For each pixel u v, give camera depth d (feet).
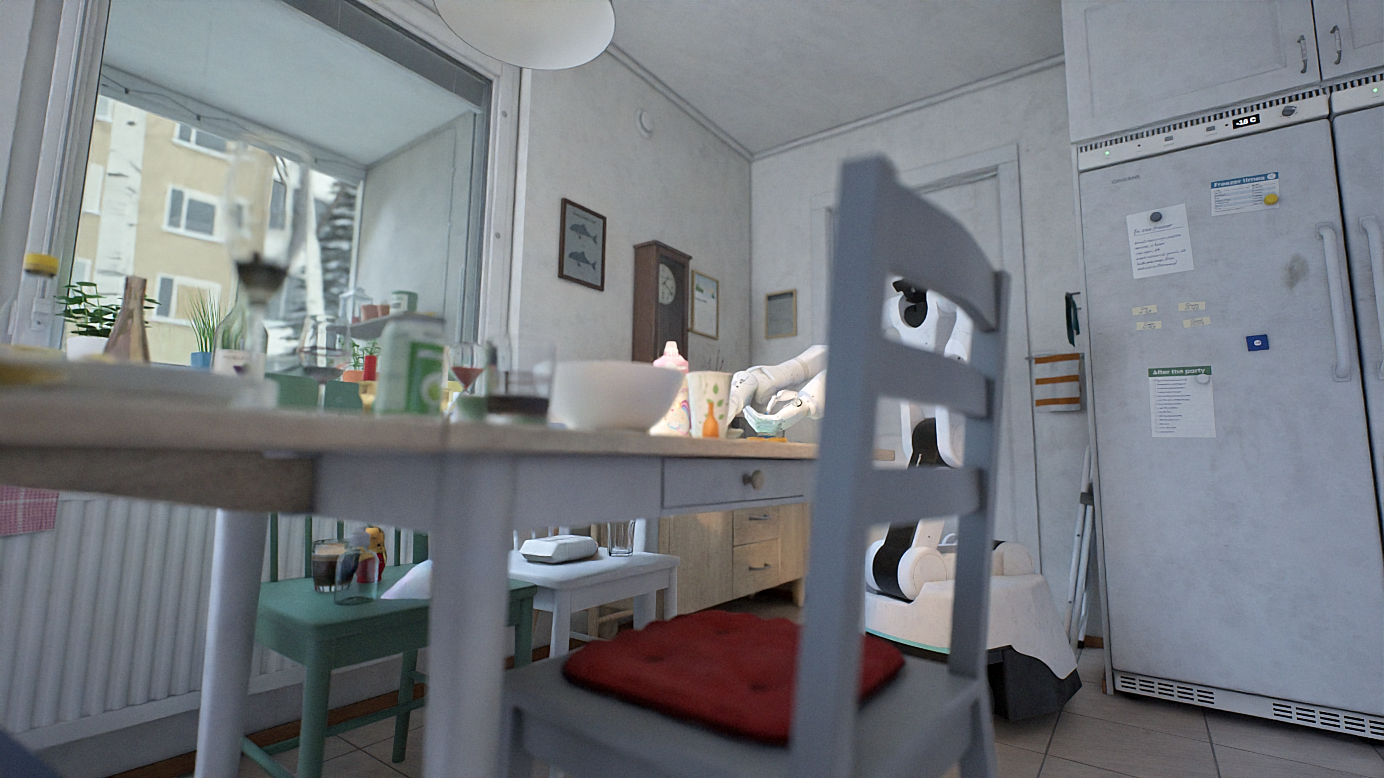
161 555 4.239
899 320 6.630
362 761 4.706
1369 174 5.400
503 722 2.288
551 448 2.020
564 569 4.641
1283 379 5.583
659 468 2.813
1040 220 8.846
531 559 4.981
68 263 4.328
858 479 1.530
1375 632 5.089
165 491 2.207
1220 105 6.215
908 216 1.749
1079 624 6.868
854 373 1.543
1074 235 8.573
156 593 4.205
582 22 4.156
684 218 10.060
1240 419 5.727
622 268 8.753
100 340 4.029
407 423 1.629
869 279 1.543
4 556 3.669
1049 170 8.848
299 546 4.930
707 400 3.254
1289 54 5.939
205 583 4.439
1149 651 5.933
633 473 2.668
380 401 2.130
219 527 3.225
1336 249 5.347
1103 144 6.845
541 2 4.132
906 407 6.545
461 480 2.012
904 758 1.800
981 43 8.639
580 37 4.203
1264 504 5.568
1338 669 5.189
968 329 5.577
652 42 8.712
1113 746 5.130
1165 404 6.064
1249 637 5.531
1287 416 5.541
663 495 2.819
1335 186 5.525
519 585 4.035
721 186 11.049
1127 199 6.438
